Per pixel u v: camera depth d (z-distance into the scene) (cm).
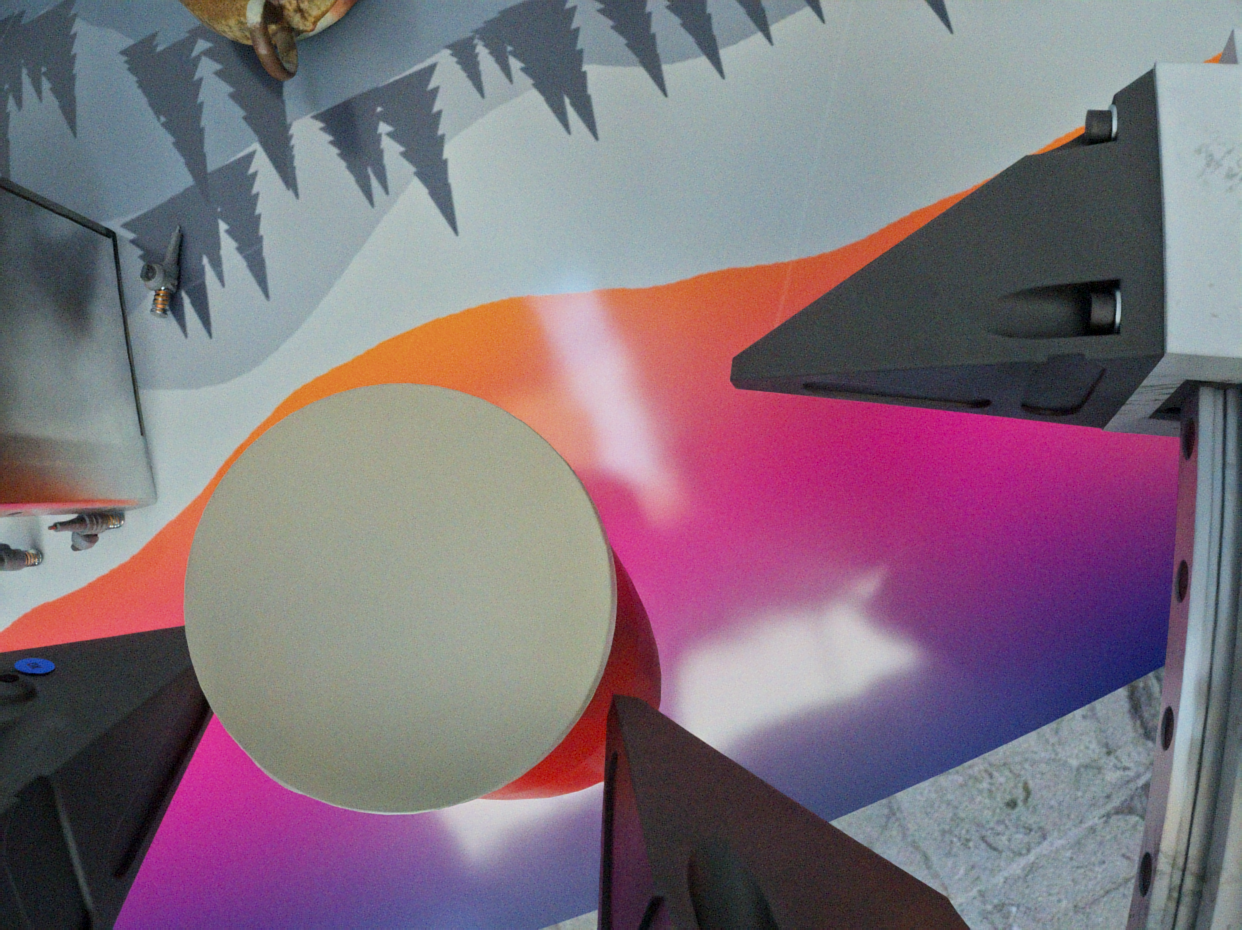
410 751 8.7
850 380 12.1
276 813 38.1
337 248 38.6
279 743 8.6
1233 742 8.6
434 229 38.5
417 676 8.9
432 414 9.5
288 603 8.9
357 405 9.4
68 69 39.3
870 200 38.1
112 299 37.8
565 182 38.4
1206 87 9.0
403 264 38.5
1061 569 37.4
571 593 9.2
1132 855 37.0
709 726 37.7
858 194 38.1
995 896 37.2
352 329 38.5
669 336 38.1
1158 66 9.3
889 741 37.4
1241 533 9.3
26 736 6.9
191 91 39.1
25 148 39.3
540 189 38.5
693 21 38.5
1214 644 9.2
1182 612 9.6
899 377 11.5
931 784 37.4
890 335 11.4
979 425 37.7
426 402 9.5
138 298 38.9
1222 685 9.0
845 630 37.6
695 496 37.9
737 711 37.6
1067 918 37.0
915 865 37.3
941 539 37.6
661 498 38.0
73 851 6.8
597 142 38.5
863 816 37.4
